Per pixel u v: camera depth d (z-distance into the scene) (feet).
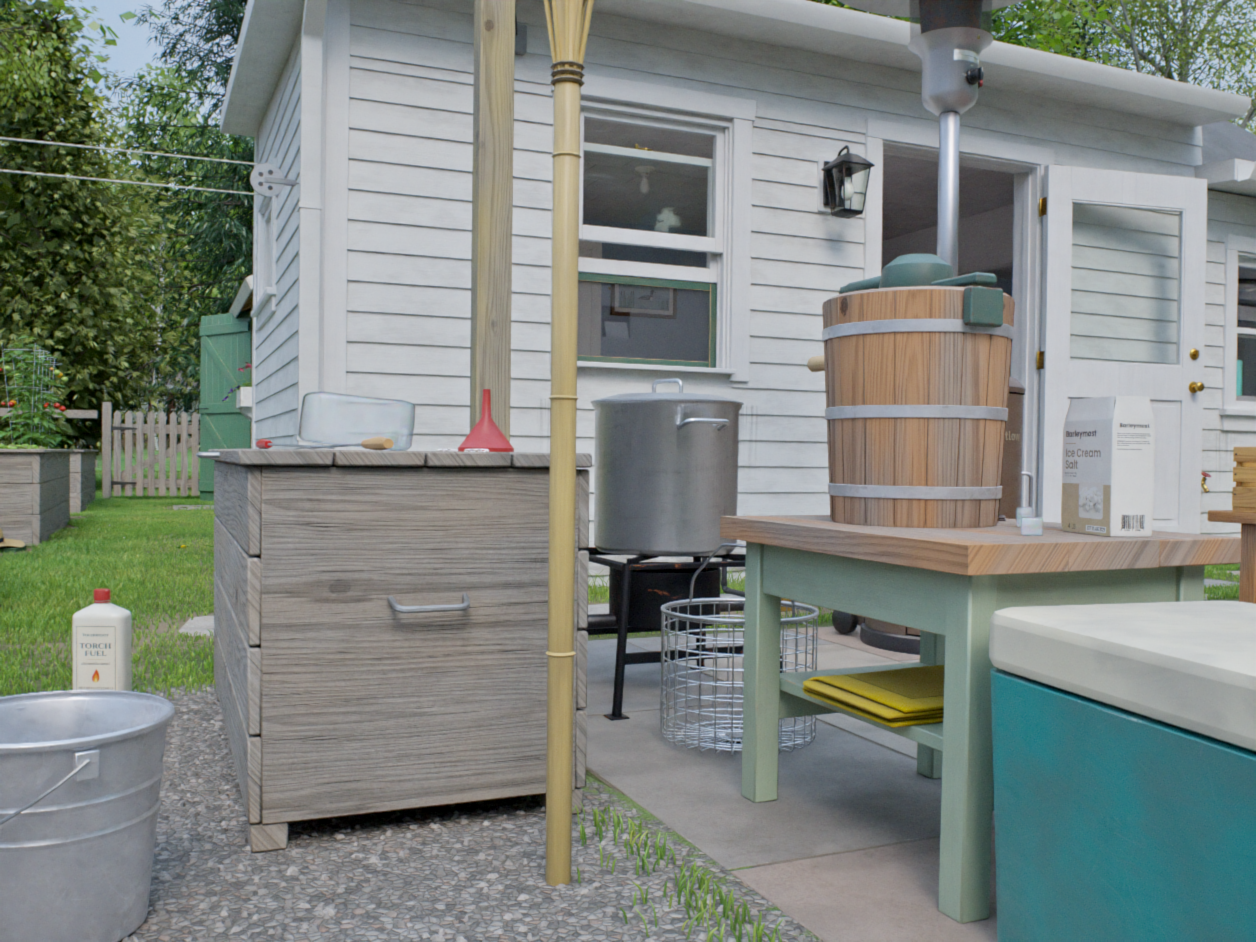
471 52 14.009
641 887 4.601
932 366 4.996
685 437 7.881
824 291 16.218
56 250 46.674
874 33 15.167
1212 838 2.977
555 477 4.569
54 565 16.349
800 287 16.048
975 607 4.218
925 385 5.007
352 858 4.881
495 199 8.868
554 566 4.578
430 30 13.777
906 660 9.918
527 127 14.336
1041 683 3.786
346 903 4.387
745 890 4.581
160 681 8.305
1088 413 4.758
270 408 19.531
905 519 5.073
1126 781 3.307
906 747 6.875
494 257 8.879
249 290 30.545
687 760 6.536
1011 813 3.889
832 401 5.360
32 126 45.523
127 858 3.965
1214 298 19.466
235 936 4.063
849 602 4.991
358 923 4.201
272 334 19.393
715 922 4.260
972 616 4.214
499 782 5.347
